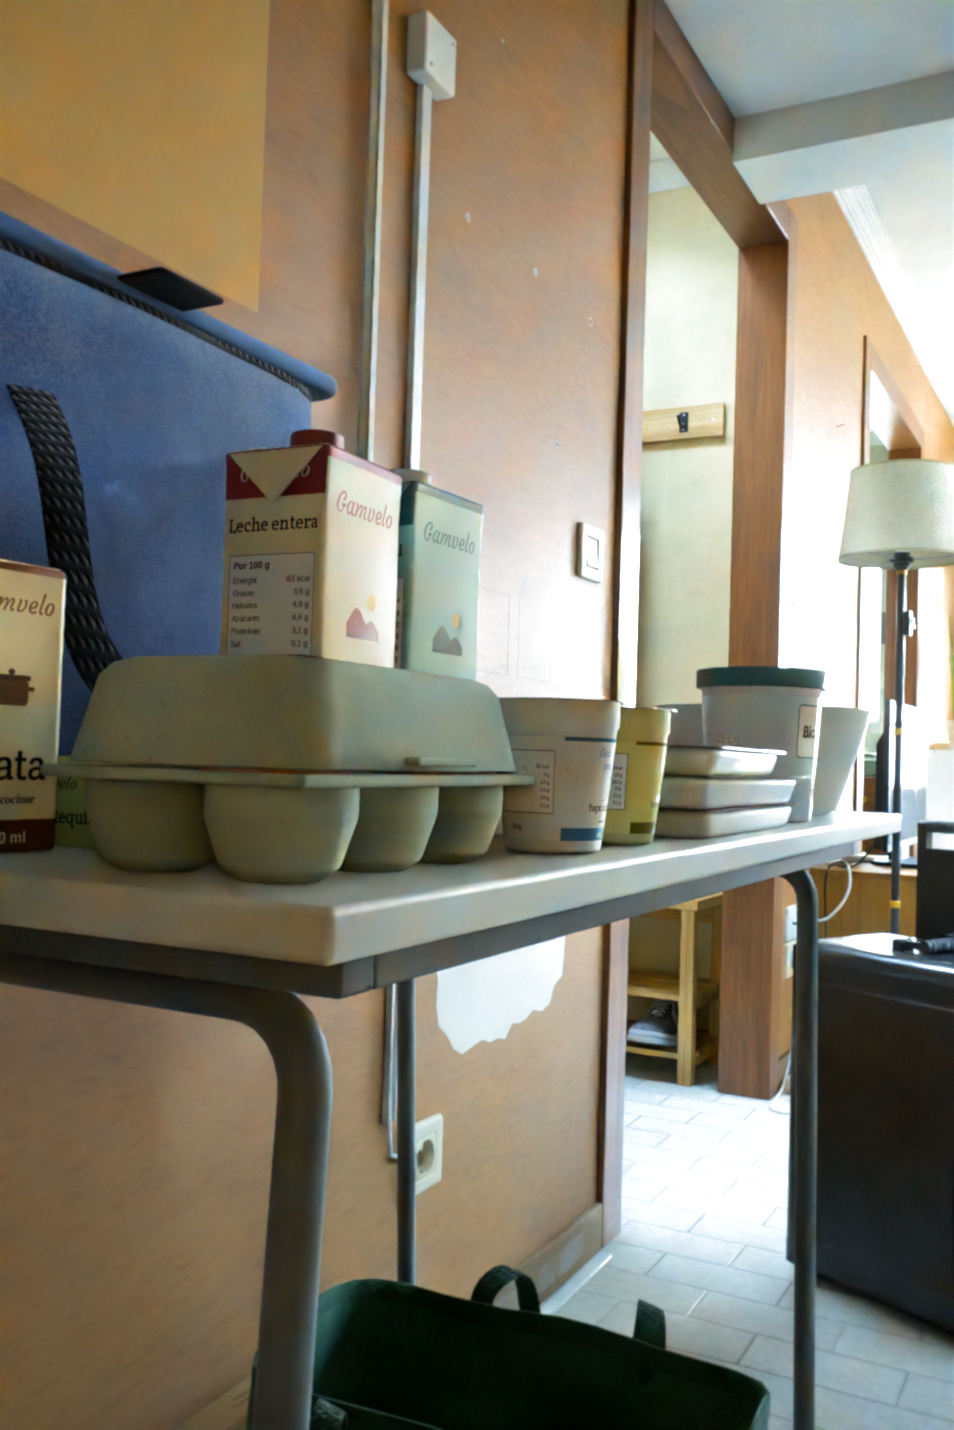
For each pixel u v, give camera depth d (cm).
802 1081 107.9
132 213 104.2
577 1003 190.2
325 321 129.1
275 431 73.6
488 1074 164.0
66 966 47.1
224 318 114.9
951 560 301.9
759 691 87.9
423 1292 113.6
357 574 60.7
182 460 65.8
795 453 307.8
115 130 102.3
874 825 100.8
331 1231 132.1
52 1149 97.7
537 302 174.6
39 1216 96.6
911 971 175.1
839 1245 182.3
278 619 59.1
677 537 337.9
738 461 298.2
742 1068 291.1
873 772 601.1
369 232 134.6
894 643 481.9
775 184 263.2
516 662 170.0
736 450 298.5
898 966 177.0
